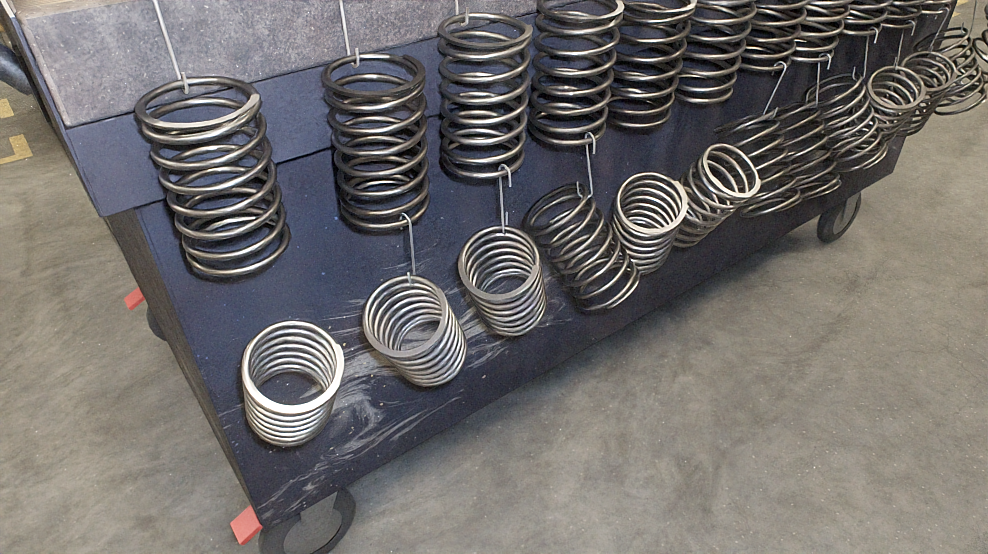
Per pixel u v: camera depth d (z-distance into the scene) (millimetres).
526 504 1097
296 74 538
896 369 1316
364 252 746
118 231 1078
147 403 1303
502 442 1200
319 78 551
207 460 1188
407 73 599
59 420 1274
